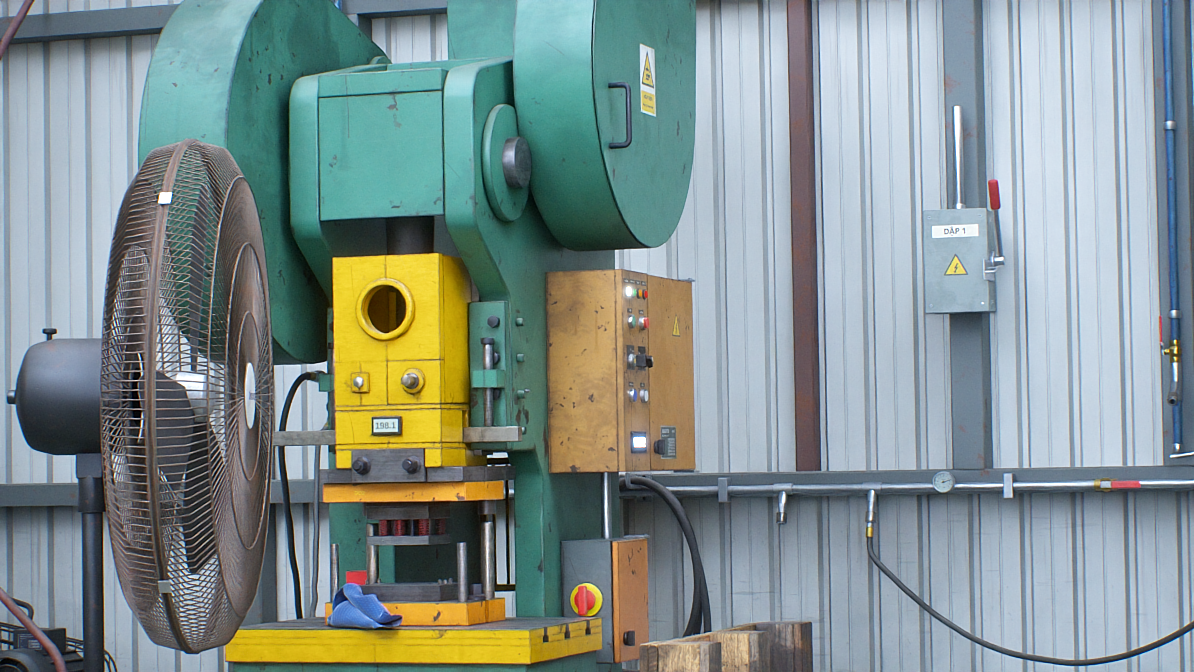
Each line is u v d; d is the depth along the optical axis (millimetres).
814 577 7283
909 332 7230
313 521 7734
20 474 7993
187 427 4065
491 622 5829
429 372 5731
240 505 4338
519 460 6001
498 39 6353
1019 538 7125
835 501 7273
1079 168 7111
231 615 4328
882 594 7227
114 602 7889
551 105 5835
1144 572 7027
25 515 7983
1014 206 7166
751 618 7333
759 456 7339
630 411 6034
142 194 4439
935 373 7206
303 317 5919
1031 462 7123
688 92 6404
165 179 4209
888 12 7276
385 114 5760
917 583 7201
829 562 7281
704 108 7416
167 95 5672
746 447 7350
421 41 7665
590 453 6017
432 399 5727
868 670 7232
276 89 5829
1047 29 7148
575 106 5820
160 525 4089
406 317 5737
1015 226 7166
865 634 7237
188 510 4500
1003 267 7161
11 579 8005
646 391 6109
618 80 5943
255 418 4492
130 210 4351
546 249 6074
